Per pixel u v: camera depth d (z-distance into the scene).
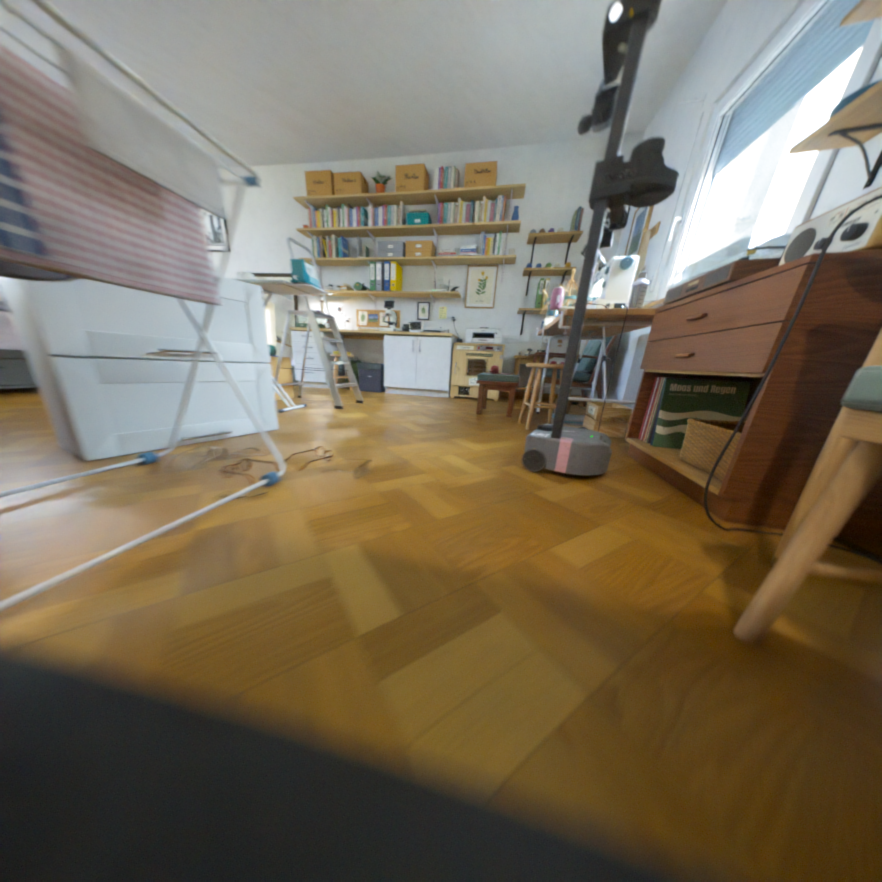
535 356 3.520
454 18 2.237
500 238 3.456
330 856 0.142
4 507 0.841
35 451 1.253
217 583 0.600
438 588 0.613
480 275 3.803
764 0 1.793
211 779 0.165
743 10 1.955
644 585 0.659
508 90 2.753
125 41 2.607
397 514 0.893
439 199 3.597
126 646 0.473
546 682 0.447
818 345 0.798
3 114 0.587
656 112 2.954
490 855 0.145
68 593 0.567
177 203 0.855
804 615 0.611
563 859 0.146
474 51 2.444
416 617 0.542
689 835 0.319
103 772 0.167
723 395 1.369
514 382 2.524
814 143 1.143
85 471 1.087
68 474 1.057
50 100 0.637
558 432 1.237
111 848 0.144
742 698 0.449
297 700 0.408
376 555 0.704
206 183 0.803
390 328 3.769
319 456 1.355
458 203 3.448
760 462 0.896
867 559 0.815
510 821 0.155
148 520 0.804
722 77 2.036
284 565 0.657
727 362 0.961
